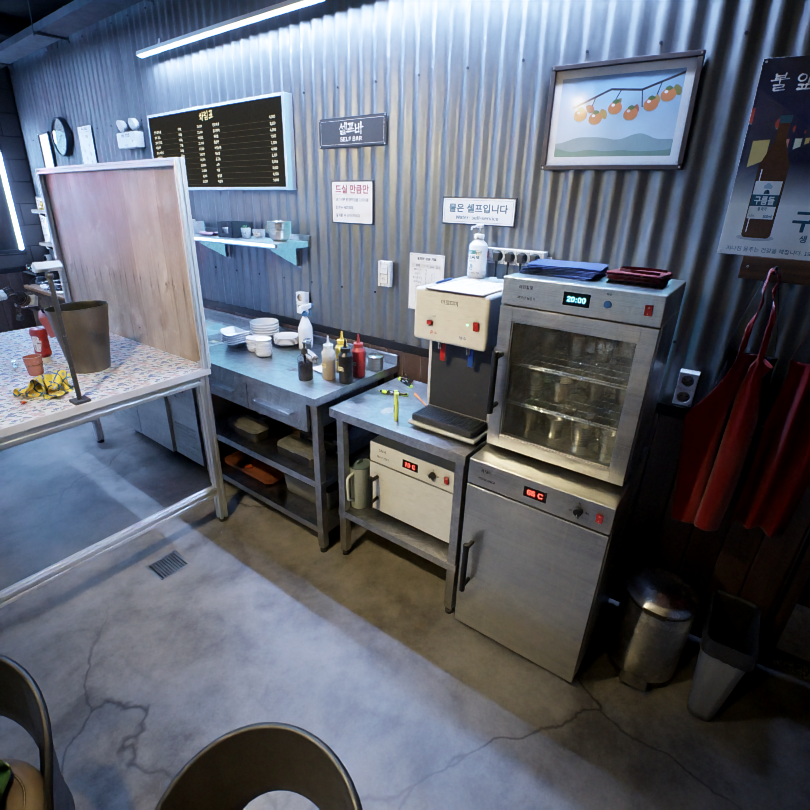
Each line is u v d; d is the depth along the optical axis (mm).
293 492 2577
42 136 4115
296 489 2544
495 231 1946
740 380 1479
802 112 1287
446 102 1900
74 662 1763
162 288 2304
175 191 2008
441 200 2046
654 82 1466
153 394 2083
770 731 1571
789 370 1447
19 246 4618
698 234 1530
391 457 2058
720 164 1440
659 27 1425
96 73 3347
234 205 2868
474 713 1632
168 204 2066
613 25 1489
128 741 1508
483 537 1748
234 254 3011
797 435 1489
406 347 2393
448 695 1692
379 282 2337
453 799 1385
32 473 2963
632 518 1956
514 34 1680
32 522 2518
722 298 1554
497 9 1687
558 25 1593
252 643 1873
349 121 2183
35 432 1736
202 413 2334
